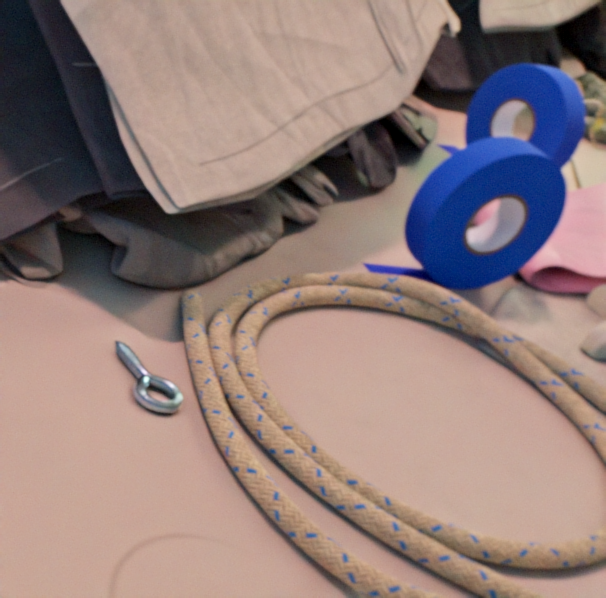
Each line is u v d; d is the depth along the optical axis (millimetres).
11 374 341
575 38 853
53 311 381
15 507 288
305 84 438
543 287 513
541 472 373
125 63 372
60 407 332
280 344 403
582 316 498
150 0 380
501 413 402
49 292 392
